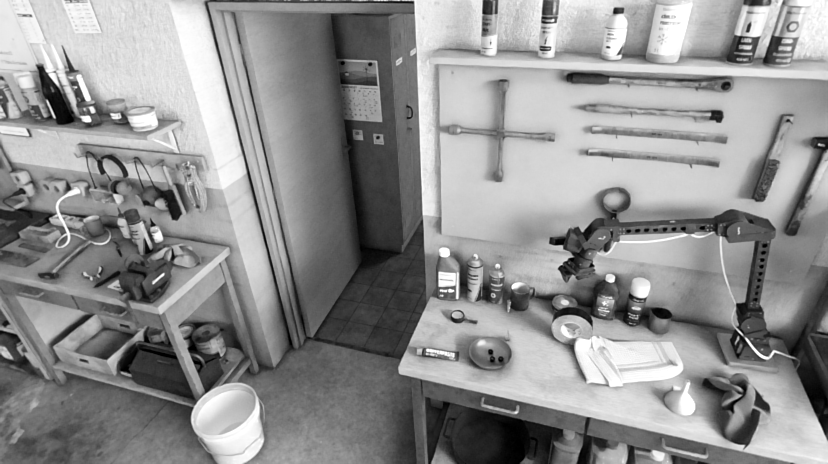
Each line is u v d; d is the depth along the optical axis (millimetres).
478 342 1801
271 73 2361
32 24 2105
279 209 2630
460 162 1811
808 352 1712
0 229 2598
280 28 2392
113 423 2630
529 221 1854
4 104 2193
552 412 1684
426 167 1891
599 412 1559
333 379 2843
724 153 1520
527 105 1626
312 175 2885
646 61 1391
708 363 1711
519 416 1747
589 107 1544
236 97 2202
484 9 1450
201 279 2344
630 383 1647
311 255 2990
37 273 2308
